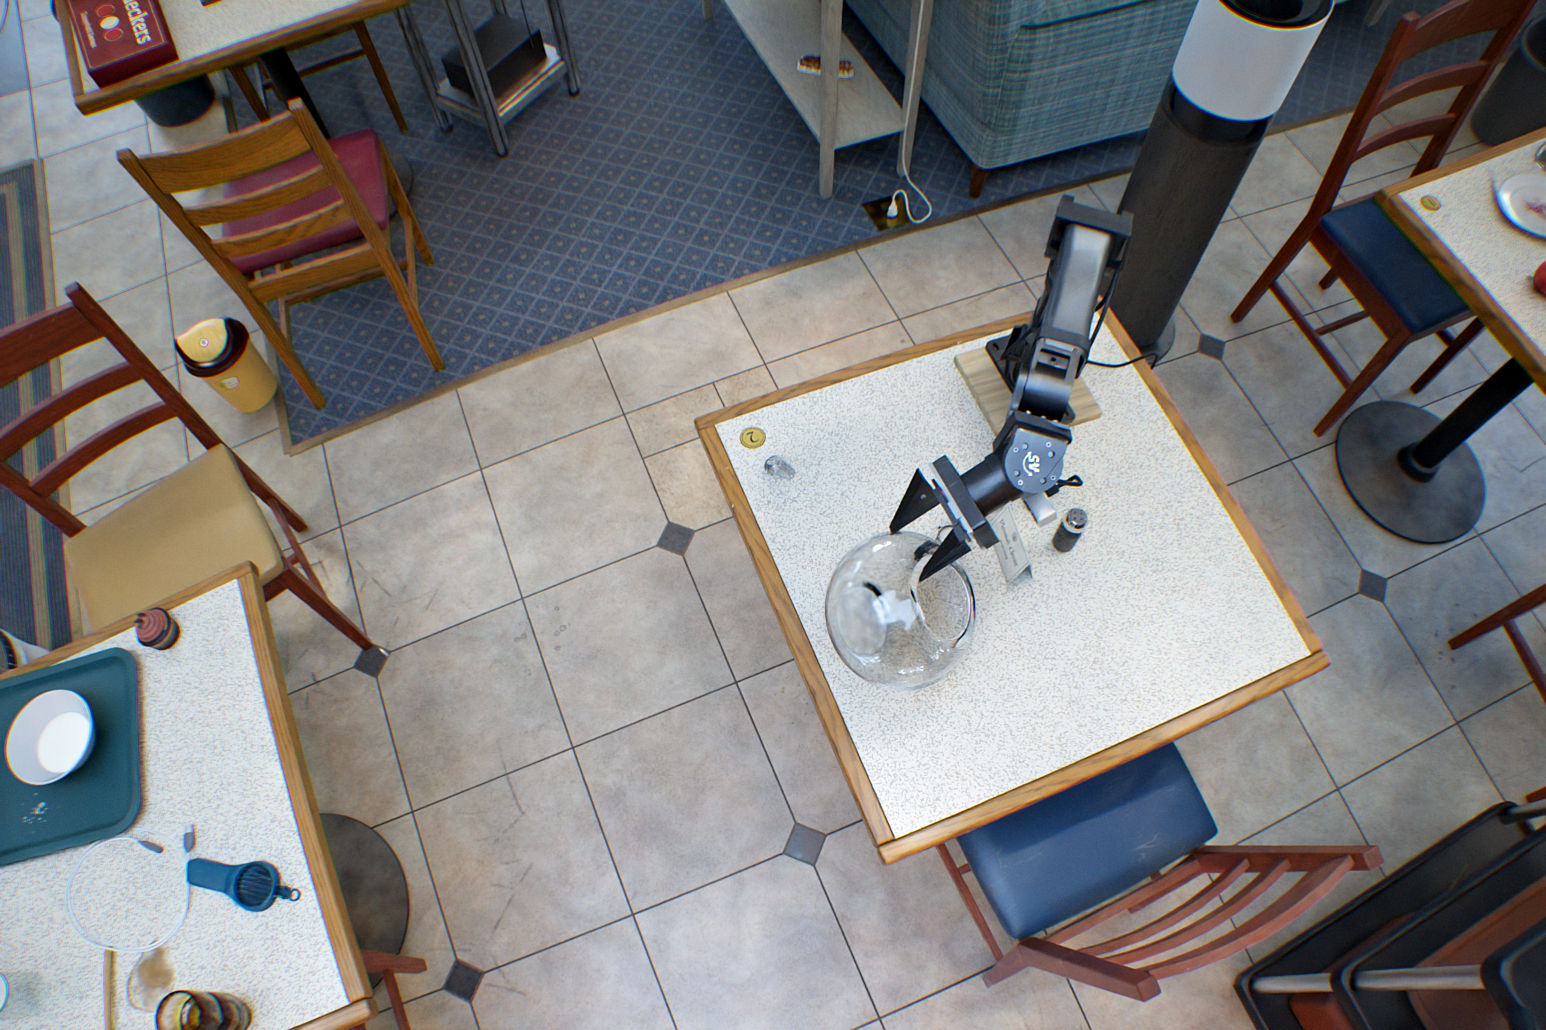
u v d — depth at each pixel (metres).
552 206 2.605
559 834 1.971
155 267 2.598
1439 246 1.550
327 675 2.110
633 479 2.266
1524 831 1.747
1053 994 1.830
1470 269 1.531
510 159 2.686
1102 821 1.469
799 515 1.373
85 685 1.305
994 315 2.420
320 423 2.360
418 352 2.429
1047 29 2.038
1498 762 1.962
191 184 1.636
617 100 2.767
